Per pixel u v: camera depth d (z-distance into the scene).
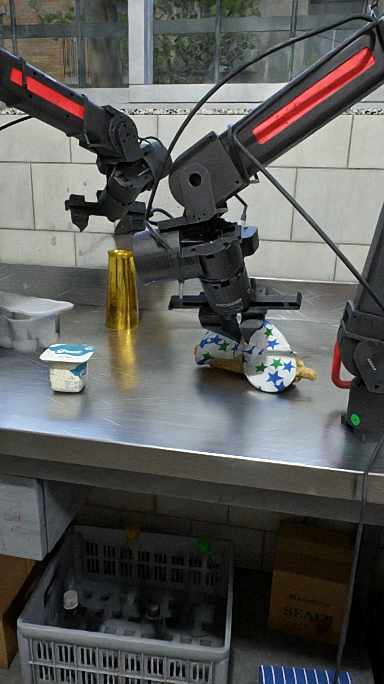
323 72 0.445
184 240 0.531
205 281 0.557
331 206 1.004
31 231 1.145
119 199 0.834
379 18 0.419
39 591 0.973
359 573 1.170
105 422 0.564
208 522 1.297
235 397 0.646
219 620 1.100
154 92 1.051
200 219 0.497
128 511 1.334
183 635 1.060
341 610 1.028
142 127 1.028
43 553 0.647
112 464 0.529
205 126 1.004
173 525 1.320
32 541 0.637
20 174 1.109
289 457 0.499
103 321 1.013
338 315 1.054
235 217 1.047
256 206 1.032
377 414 0.526
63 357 0.626
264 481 0.500
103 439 0.525
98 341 0.874
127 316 0.950
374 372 0.502
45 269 1.152
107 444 0.523
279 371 0.666
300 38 0.419
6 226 1.153
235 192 0.536
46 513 0.645
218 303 0.577
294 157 0.990
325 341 0.918
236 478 0.505
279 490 0.501
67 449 0.535
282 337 0.686
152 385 0.678
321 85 0.449
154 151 0.822
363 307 0.500
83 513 1.366
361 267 1.029
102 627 1.073
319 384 0.701
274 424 0.572
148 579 1.183
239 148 0.457
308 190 1.003
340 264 1.035
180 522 1.312
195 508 1.290
